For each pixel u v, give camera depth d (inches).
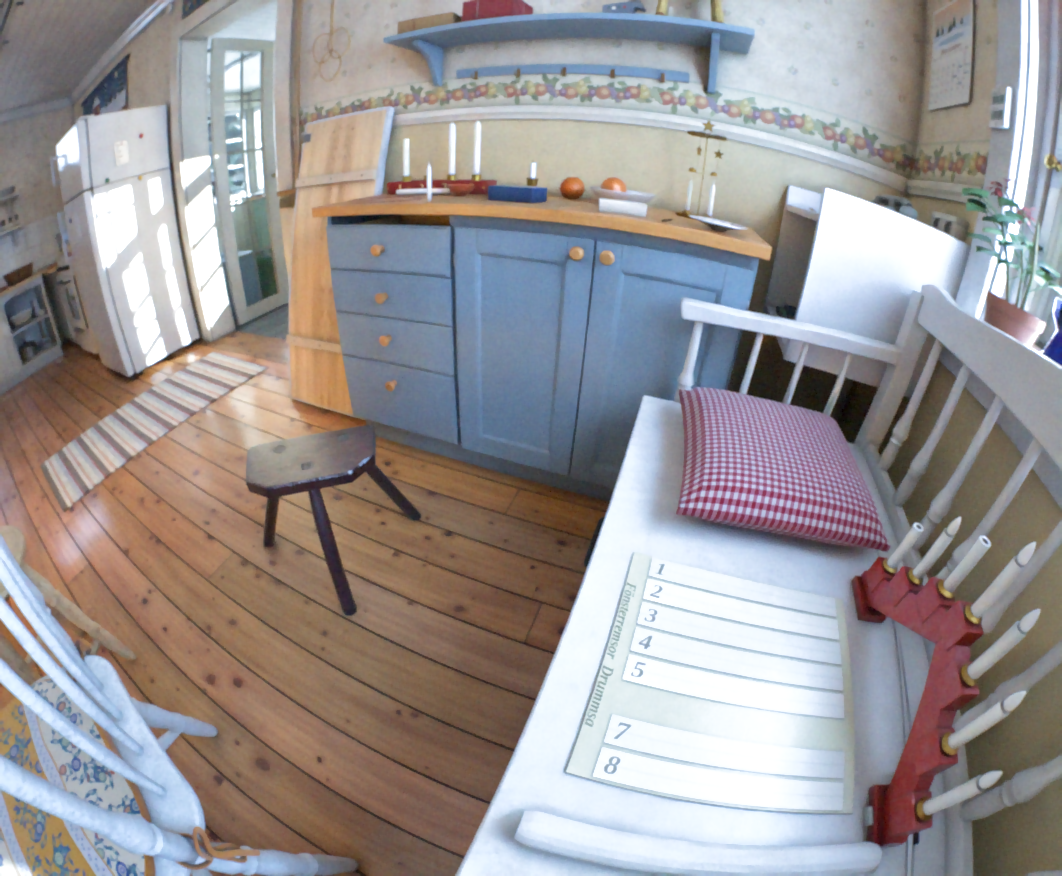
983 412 21.53
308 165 55.45
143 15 43.15
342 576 37.67
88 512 42.86
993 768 9.79
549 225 38.04
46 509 41.02
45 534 37.27
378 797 24.51
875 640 18.11
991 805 6.48
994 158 16.63
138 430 60.15
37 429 57.66
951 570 17.07
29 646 6.82
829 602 20.47
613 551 24.33
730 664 17.94
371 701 31.50
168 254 75.99
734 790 12.73
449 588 42.42
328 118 51.87
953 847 6.89
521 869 10.62
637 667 18.10
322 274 60.48
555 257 38.79
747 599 21.13
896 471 34.34
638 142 44.08
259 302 105.40
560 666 18.36
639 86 40.02
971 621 10.56
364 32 43.82
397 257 44.28
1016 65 10.10
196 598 36.63
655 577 22.54
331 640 35.92
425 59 42.39
